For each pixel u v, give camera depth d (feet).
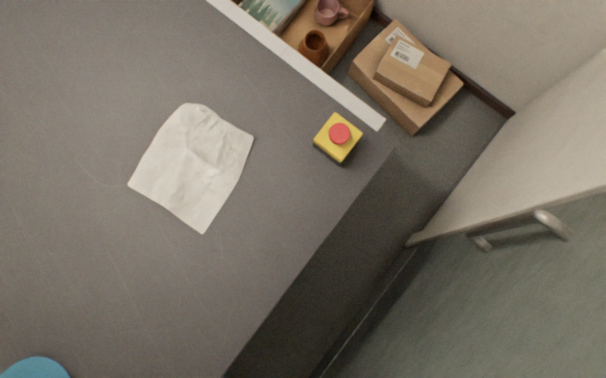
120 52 3.823
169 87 3.789
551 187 3.153
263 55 3.830
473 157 6.768
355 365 4.553
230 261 3.613
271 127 3.753
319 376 5.669
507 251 3.137
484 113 6.853
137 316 3.555
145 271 3.599
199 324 3.551
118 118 3.752
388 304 5.085
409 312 4.164
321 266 6.551
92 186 3.680
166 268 3.603
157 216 3.654
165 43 3.836
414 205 6.672
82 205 3.661
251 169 3.707
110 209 3.658
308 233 3.645
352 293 6.506
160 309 3.563
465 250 3.978
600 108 3.683
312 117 3.766
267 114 3.766
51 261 3.604
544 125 4.805
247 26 3.871
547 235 2.768
